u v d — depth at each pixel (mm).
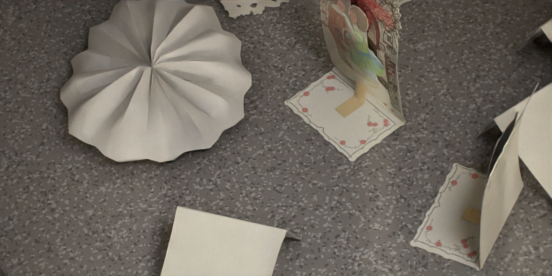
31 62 1138
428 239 991
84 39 1145
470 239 986
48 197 1054
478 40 1094
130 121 1045
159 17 1102
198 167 1054
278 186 1035
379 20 963
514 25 1099
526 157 984
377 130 1053
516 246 979
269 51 1114
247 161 1052
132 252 1016
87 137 1058
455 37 1099
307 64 1101
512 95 1058
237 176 1045
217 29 1106
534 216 992
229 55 1085
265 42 1120
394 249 990
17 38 1155
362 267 985
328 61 1100
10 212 1050
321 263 991
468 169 1022
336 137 1053
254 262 952
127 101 1053
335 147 1049
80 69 1100
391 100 1040
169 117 1055
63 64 1132
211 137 1050
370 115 1062
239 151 1058
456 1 1121
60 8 1170
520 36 1091
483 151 1031
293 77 1095
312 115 1069
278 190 1032
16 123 1101
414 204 1011
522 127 988
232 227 961
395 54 976
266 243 952
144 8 1124
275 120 1072
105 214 1039
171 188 1045
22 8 1175
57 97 1112
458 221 997
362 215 1010
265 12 1139
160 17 1102
